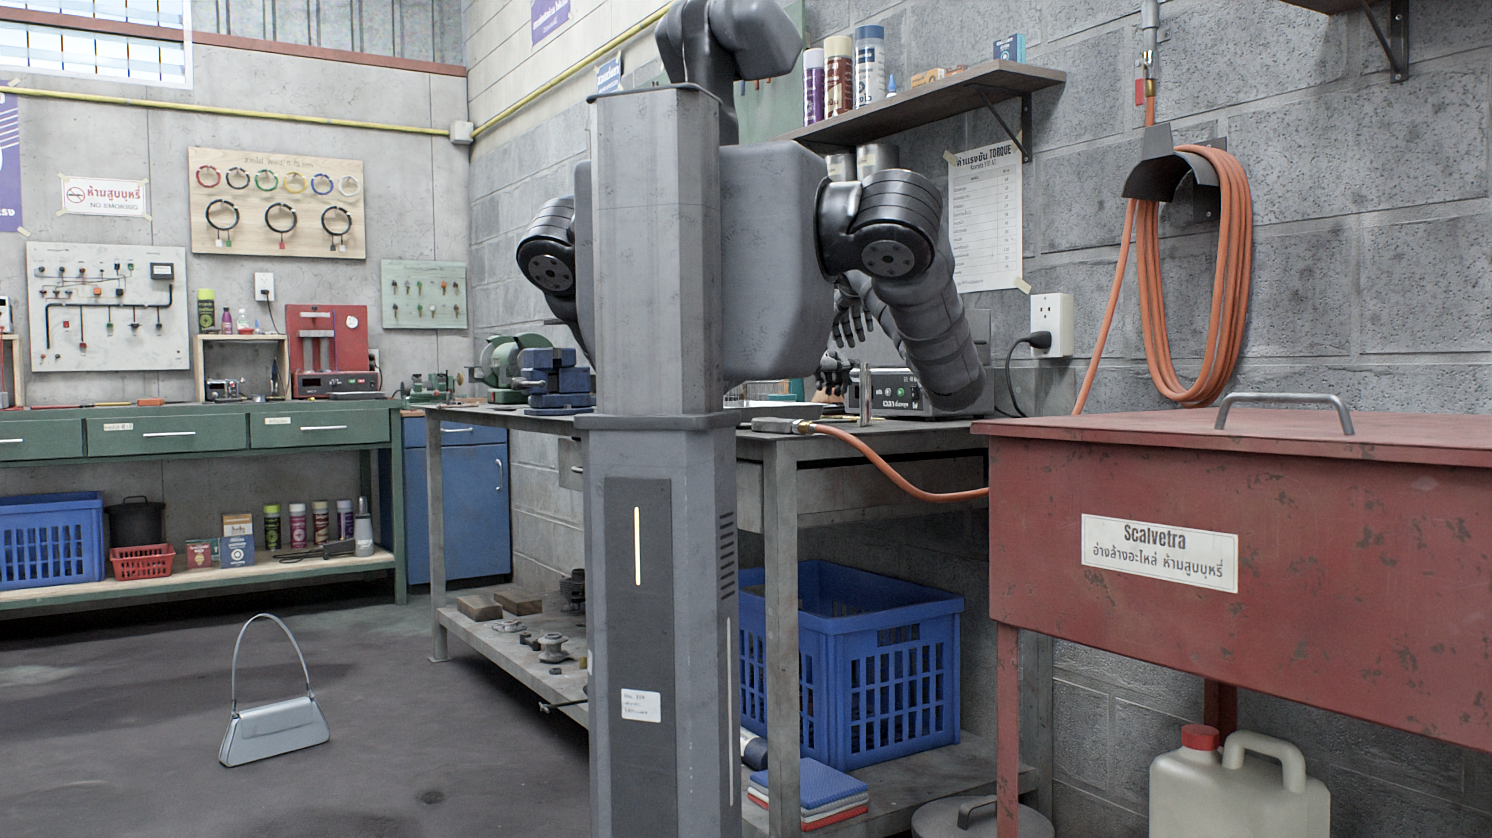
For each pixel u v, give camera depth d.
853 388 2.168
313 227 4.738
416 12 5.019
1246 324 1.696
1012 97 2.094
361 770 2.558
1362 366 1.541
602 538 1.140
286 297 4.714
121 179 4.364
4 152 4.148
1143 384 1.868
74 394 4.304
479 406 3.283
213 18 4.568
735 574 1.169
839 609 2.525
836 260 1.234
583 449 1.163
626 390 1.136
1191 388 1.692
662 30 1.313
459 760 2.616
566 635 3.124
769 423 1.731
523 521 4.657
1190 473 1.117
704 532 1.110
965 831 1.628
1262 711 1.697
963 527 2.275
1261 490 1.049
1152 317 1.778
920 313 1.303
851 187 1.227
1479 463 0.869
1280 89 1.631
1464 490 0.891
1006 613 1.355
